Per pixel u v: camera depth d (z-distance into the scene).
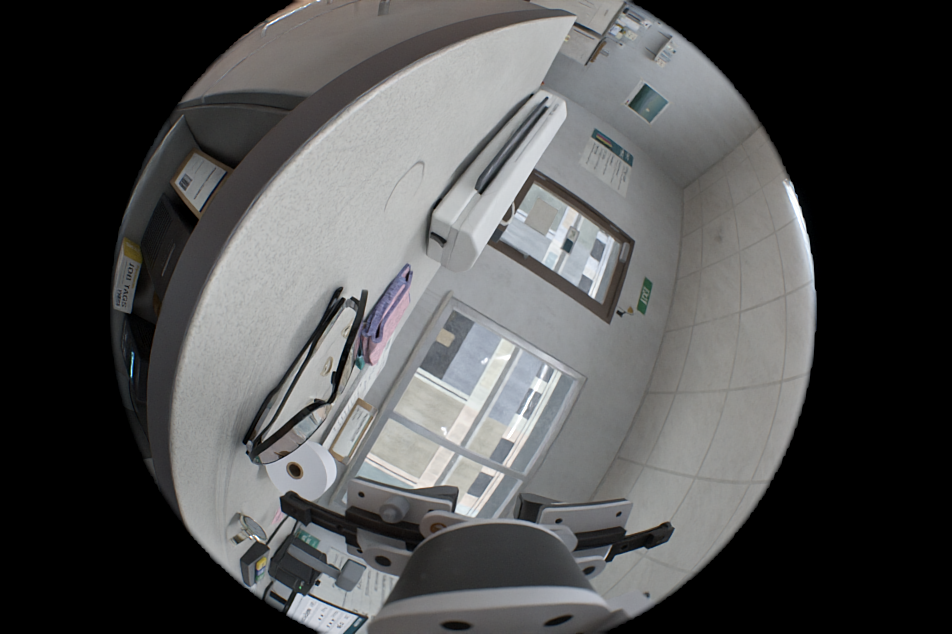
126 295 0.145
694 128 1.847
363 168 0.138
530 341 2.098
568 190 2.408
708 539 0.485
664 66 1.319
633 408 2.137
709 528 0.571
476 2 0.163
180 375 0.064
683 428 1.491
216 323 0.083
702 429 1.287
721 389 1.287
